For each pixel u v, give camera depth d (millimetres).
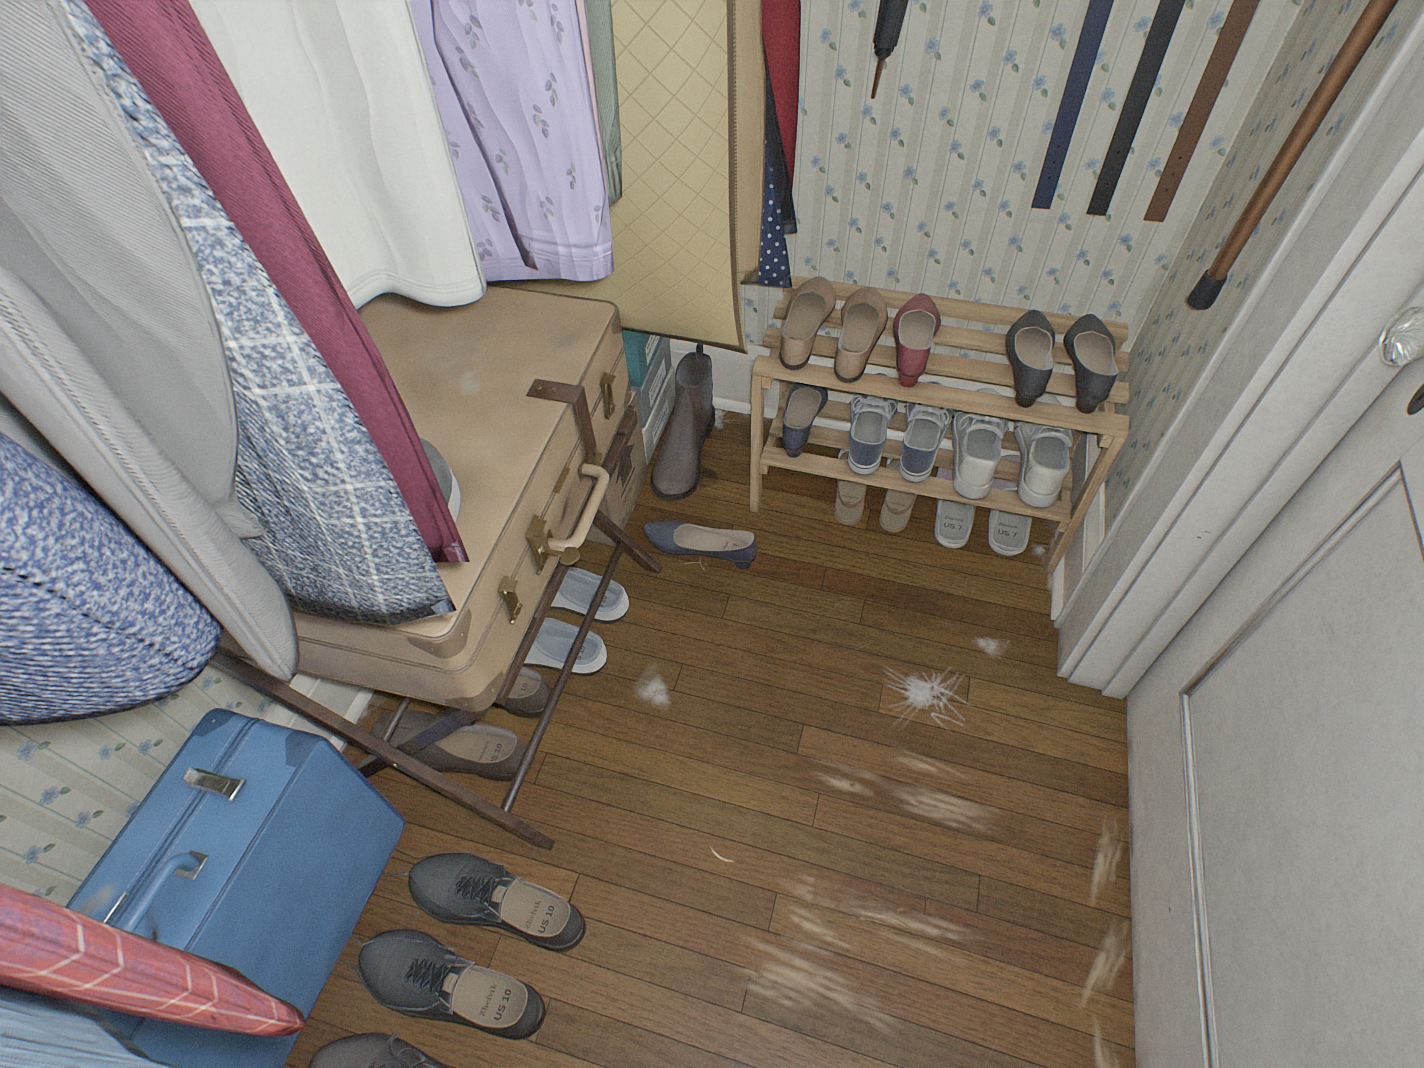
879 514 1758
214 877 996
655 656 1569
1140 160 1319
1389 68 786
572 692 1529
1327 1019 801
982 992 1223
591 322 1143
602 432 1188
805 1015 1211
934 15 1243
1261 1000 911
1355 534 913
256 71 555
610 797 1410
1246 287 1080
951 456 1625
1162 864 1194
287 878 1100
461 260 679
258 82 559
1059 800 1386
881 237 1541
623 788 1418
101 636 399
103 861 1013
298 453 453
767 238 1364
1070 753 1434
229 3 526
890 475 1600
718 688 1525
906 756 1438
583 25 628
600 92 713
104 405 307
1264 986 910
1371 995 750
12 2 257
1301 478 1013
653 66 927
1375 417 905
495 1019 1197
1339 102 941
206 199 346
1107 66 1233
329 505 488
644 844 1361
